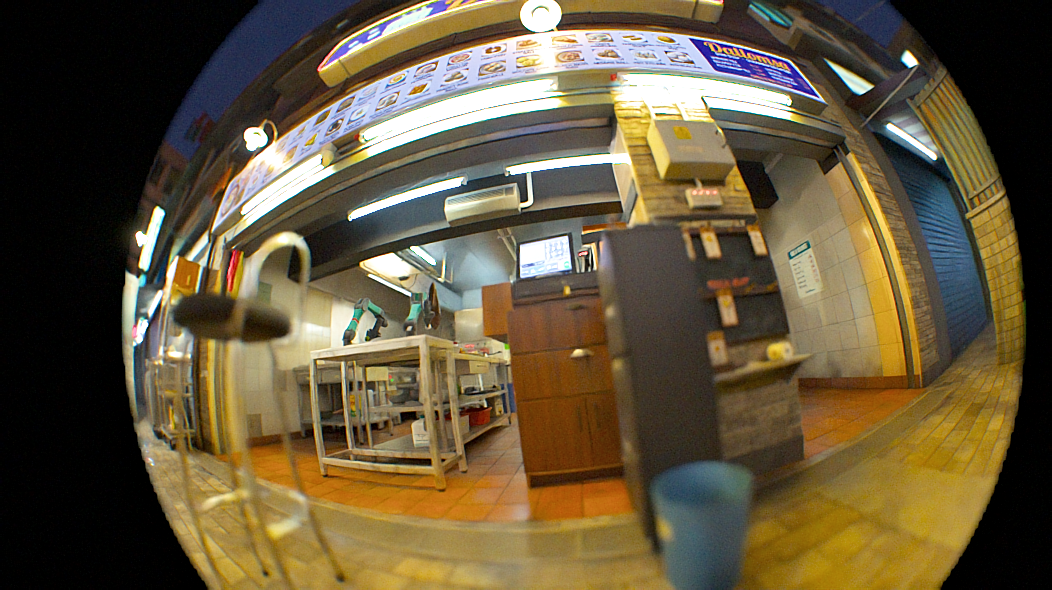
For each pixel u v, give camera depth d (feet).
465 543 2.444
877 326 4.482
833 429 3.524
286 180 3.996
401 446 5.560
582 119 4.425
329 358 4.922
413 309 5.454
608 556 2.128
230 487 2.106
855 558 0.965
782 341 3.351
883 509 1.234
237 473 2.772
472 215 7.113
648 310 2.418
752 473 3.023
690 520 1.442
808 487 2.270
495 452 6.520
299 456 5.070
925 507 0.827
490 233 11.462
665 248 2.517
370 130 3.973
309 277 8.173
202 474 1.883
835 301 5.920
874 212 4.000
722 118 4.313
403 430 10.168
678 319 2.397
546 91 4.311
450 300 16.521
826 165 5.077
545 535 2.631
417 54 4.940
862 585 0.687
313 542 1.803
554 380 4.339
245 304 0.986
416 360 6.956
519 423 4.233
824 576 0.995
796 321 7.773
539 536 2.615
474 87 3.899
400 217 7.712
